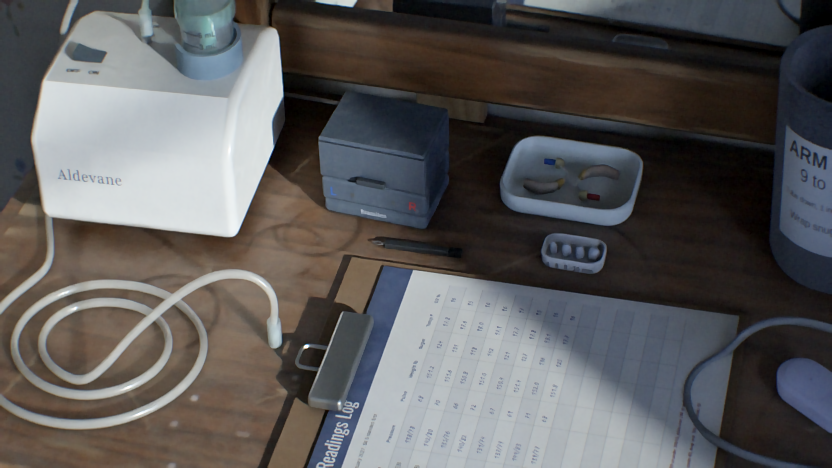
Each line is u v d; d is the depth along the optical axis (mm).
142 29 1583
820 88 1490
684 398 1386
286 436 1380
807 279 1472
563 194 1572
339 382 1403
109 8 1751
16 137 1859
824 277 1463
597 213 1538
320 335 1459
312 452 1367
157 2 1732
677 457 1343
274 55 1592
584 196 1558
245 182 1539
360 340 1436
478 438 1367
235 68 1531
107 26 1590
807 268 1468
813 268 1464
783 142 1446
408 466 1350
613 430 1366
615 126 1652
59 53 1565
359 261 1522
